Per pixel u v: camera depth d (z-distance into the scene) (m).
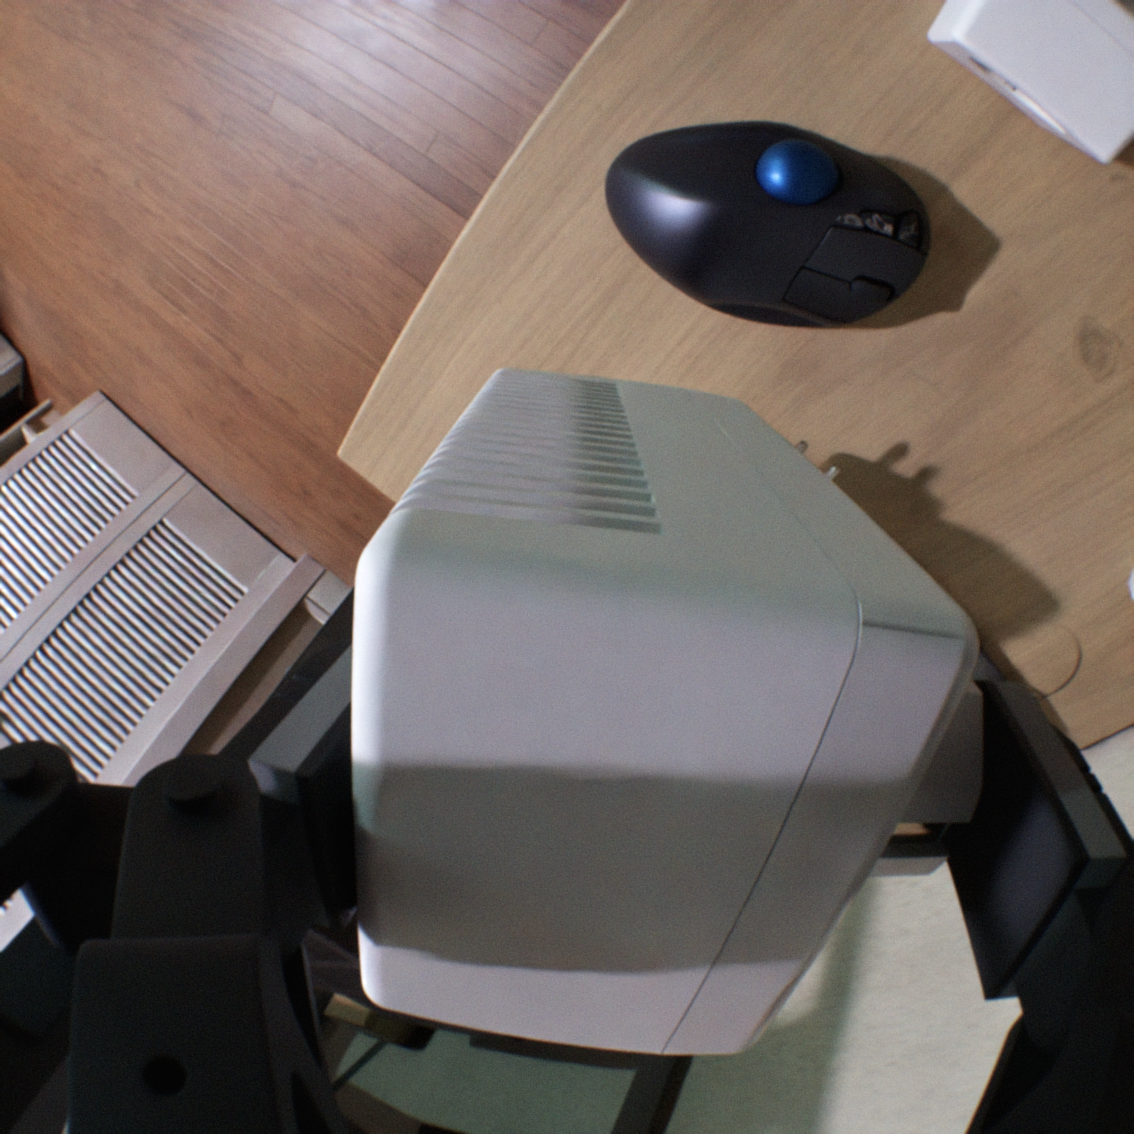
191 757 0.056
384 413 0.434
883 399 0.318
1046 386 0.277
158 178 1.305
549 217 0.318
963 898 0.071
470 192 1.144
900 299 0.283
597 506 0.065
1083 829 0.053
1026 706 0.074
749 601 0.051
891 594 0.053
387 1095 0.891
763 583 0.052
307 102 1.098
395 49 0.988
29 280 1.684
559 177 0.302
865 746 0.054
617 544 0.055
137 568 1.723
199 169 1.262
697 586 0.051
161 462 1.905
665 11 0.233
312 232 1.295
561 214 0.315
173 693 1.631
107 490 1.762
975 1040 0.330
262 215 1.301
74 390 1.945
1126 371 0.253
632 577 0.051
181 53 1.067
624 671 0.052
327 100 1.087
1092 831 0.052
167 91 1.140
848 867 0.059
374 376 1.489
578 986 0.067
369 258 1.298
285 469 1.791
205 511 1.925
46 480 1.651
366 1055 1.020
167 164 1.272
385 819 0.059
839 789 0.055
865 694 0.052
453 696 0.053
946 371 0.295
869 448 0.337
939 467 0.327
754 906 0.061
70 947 0.050
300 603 1.915
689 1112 0.476
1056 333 0.260
